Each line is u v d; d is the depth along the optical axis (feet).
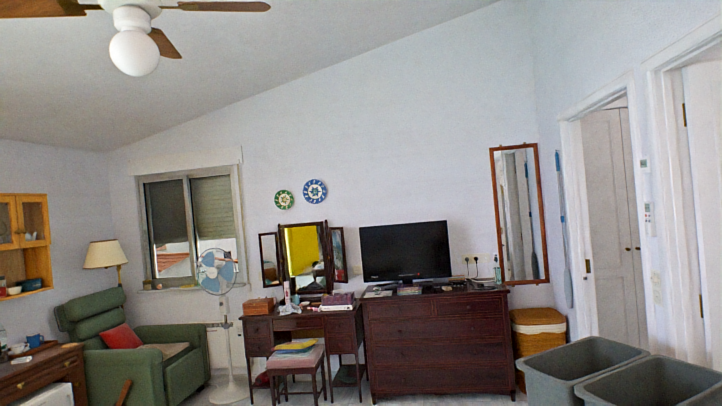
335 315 10.292
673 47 4.914
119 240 12.842
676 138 5.394
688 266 5.431
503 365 9.668
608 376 4.764
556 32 8.963
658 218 5.584
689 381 4.824
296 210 11.973
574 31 7.976
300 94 11.903
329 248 11.599
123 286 12.845
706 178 5.242
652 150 5.579
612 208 10.693
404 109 11.467
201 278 12.186
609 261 10.723
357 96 11.658
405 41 11.435
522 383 10.051
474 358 9.745
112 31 7.089
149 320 12.729
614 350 5.712
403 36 11.335
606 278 10.732
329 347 10.387
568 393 4.717
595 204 10.754
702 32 4.393
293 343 10.318
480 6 10.982
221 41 8.572
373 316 10.089
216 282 11.126
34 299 10.075
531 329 9.788
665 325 5.637
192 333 11.648
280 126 12.007
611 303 10.730
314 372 9.669
